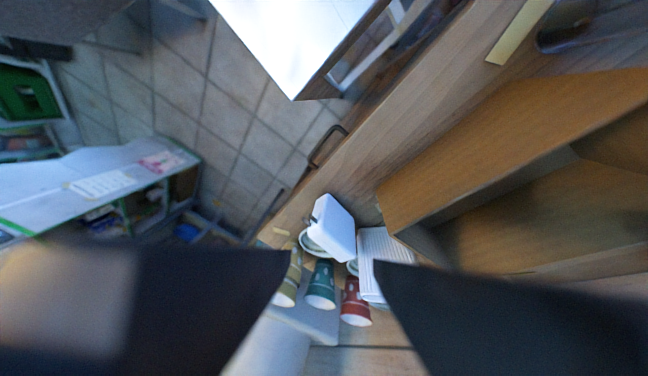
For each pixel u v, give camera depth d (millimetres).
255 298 55
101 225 916
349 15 107
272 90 941
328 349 506
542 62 118
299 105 957
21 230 617
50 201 708
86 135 1546
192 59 935
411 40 637
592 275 222
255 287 55
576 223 125
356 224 265
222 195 1638
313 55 124
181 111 1159
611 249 107
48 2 520
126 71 1069
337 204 232
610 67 113
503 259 148
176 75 1012
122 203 913
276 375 327
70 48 1059
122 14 877
